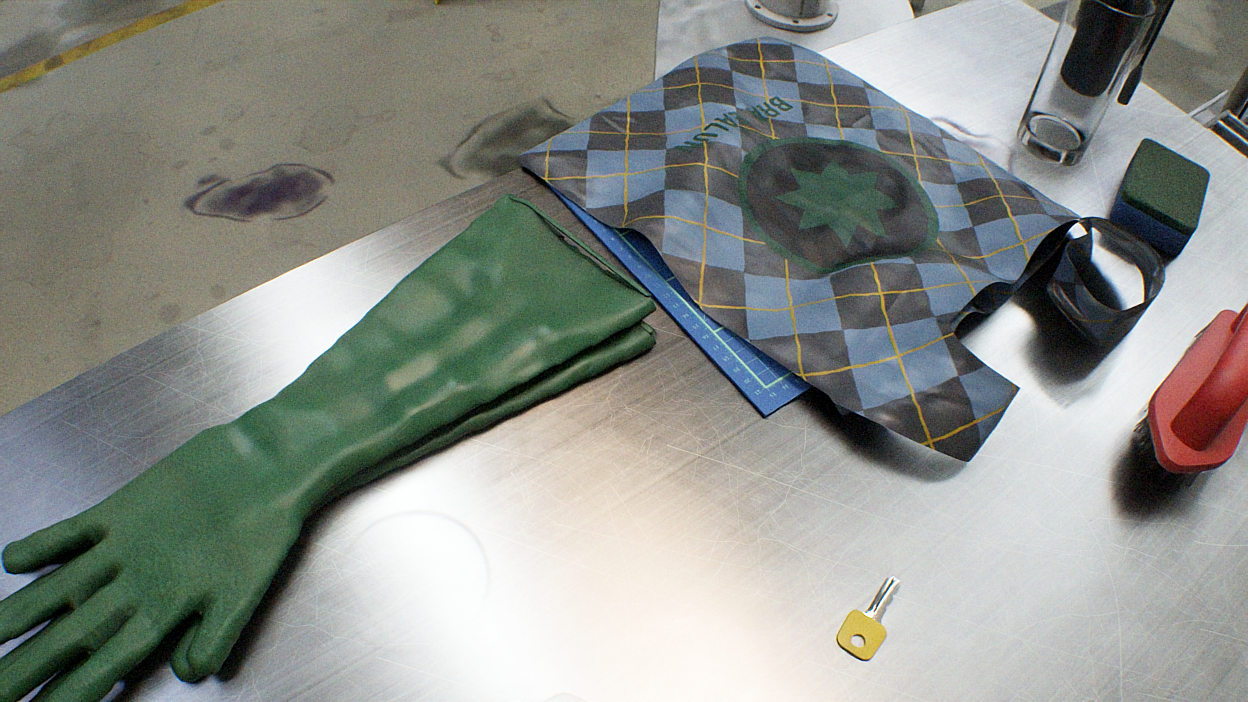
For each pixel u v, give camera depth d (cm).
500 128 201.8
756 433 50.6
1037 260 58.8
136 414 49.3
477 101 208.0
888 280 54.9
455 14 231.5
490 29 227.3
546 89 211.7
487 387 49.0
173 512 43.3
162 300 167.9
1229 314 53.5
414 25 227.9
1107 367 54.8
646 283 56.5
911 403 48.6
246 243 177.8
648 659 42.6
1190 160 64.1
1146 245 54.2
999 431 51.4
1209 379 45.3
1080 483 49.4
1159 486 49.5
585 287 54.1
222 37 224.4
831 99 69.4
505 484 48.0
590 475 48.5
